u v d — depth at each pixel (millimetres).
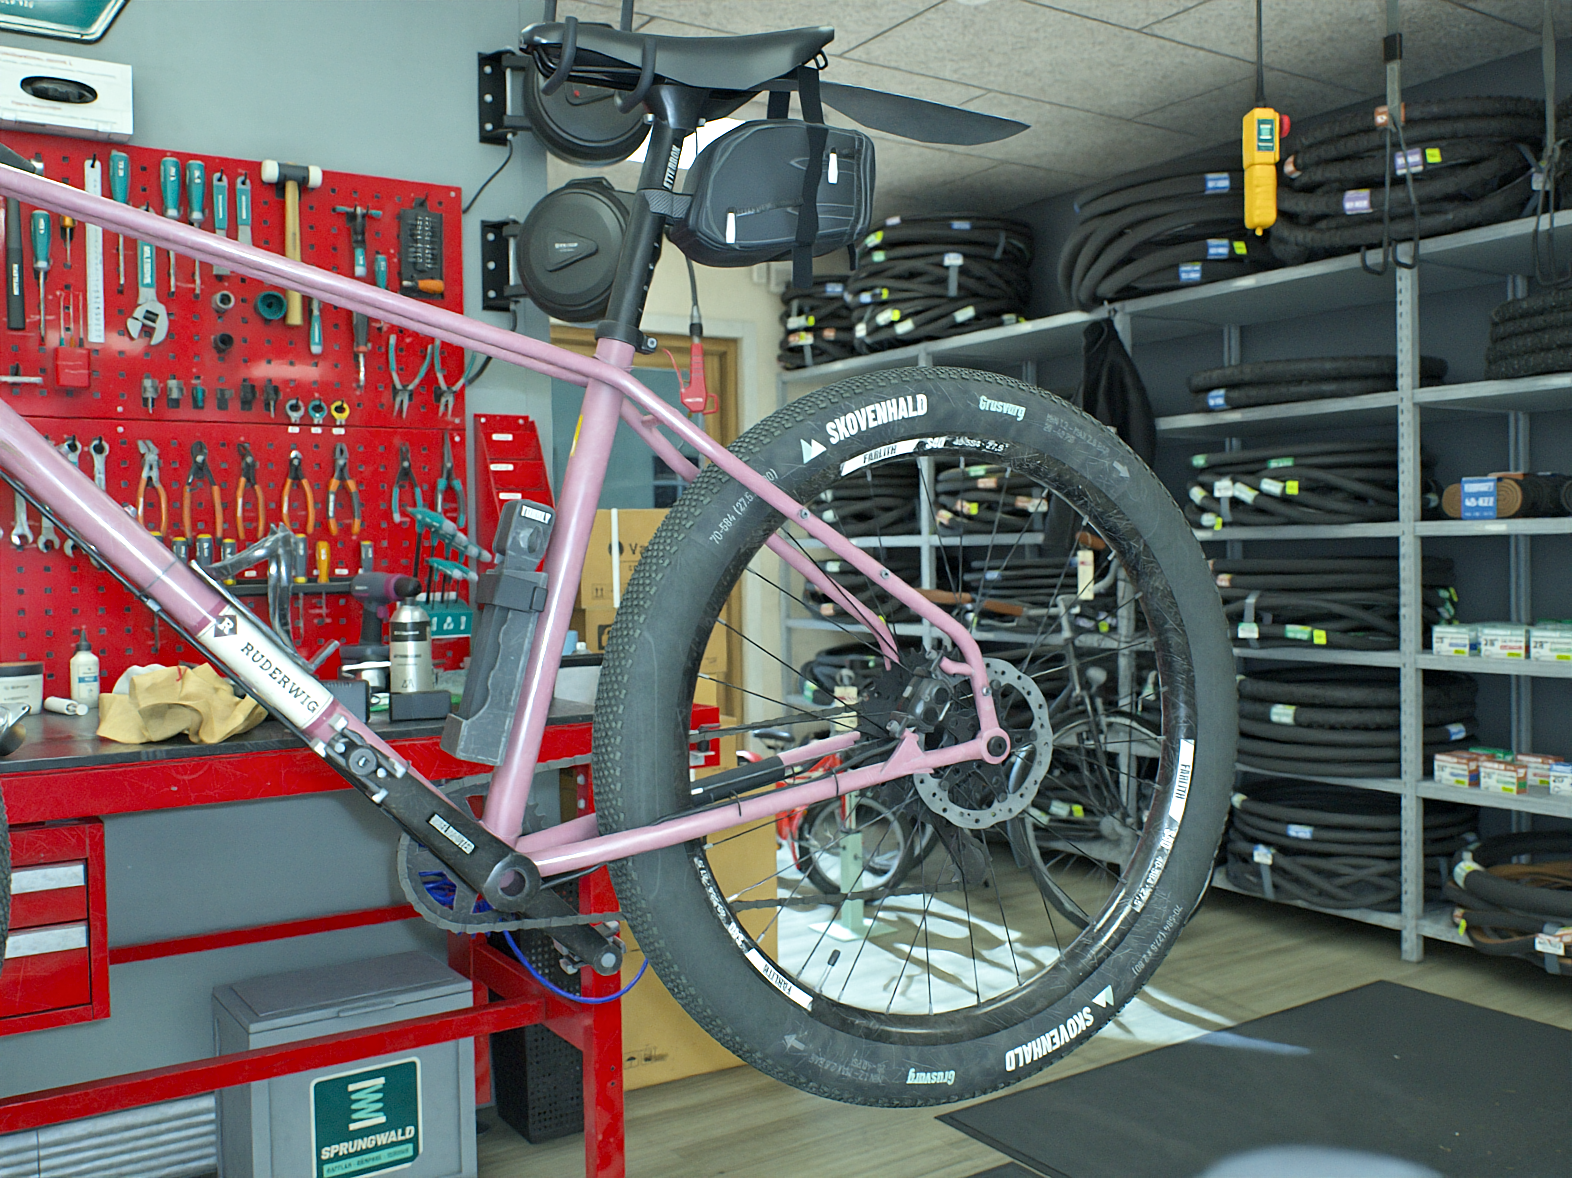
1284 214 4018
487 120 2936
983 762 1314
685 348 6343
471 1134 2596
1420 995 3542
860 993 3675
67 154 2489
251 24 2678
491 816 1166
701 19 3785
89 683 2423
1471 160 3589
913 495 6001
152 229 1039
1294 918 4323
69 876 1851
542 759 2197
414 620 2242
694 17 3770
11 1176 2437
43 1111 2024
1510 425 4140
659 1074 3063
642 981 3041
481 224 2931
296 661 1099
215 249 1057
